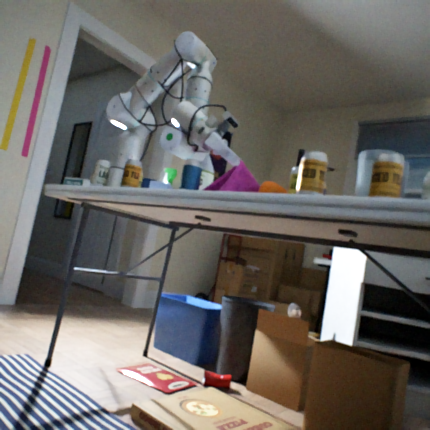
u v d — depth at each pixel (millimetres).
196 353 2006
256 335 1791
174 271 3857
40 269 4836
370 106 4452
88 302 3296
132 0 3242
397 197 866
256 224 1503
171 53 1523
